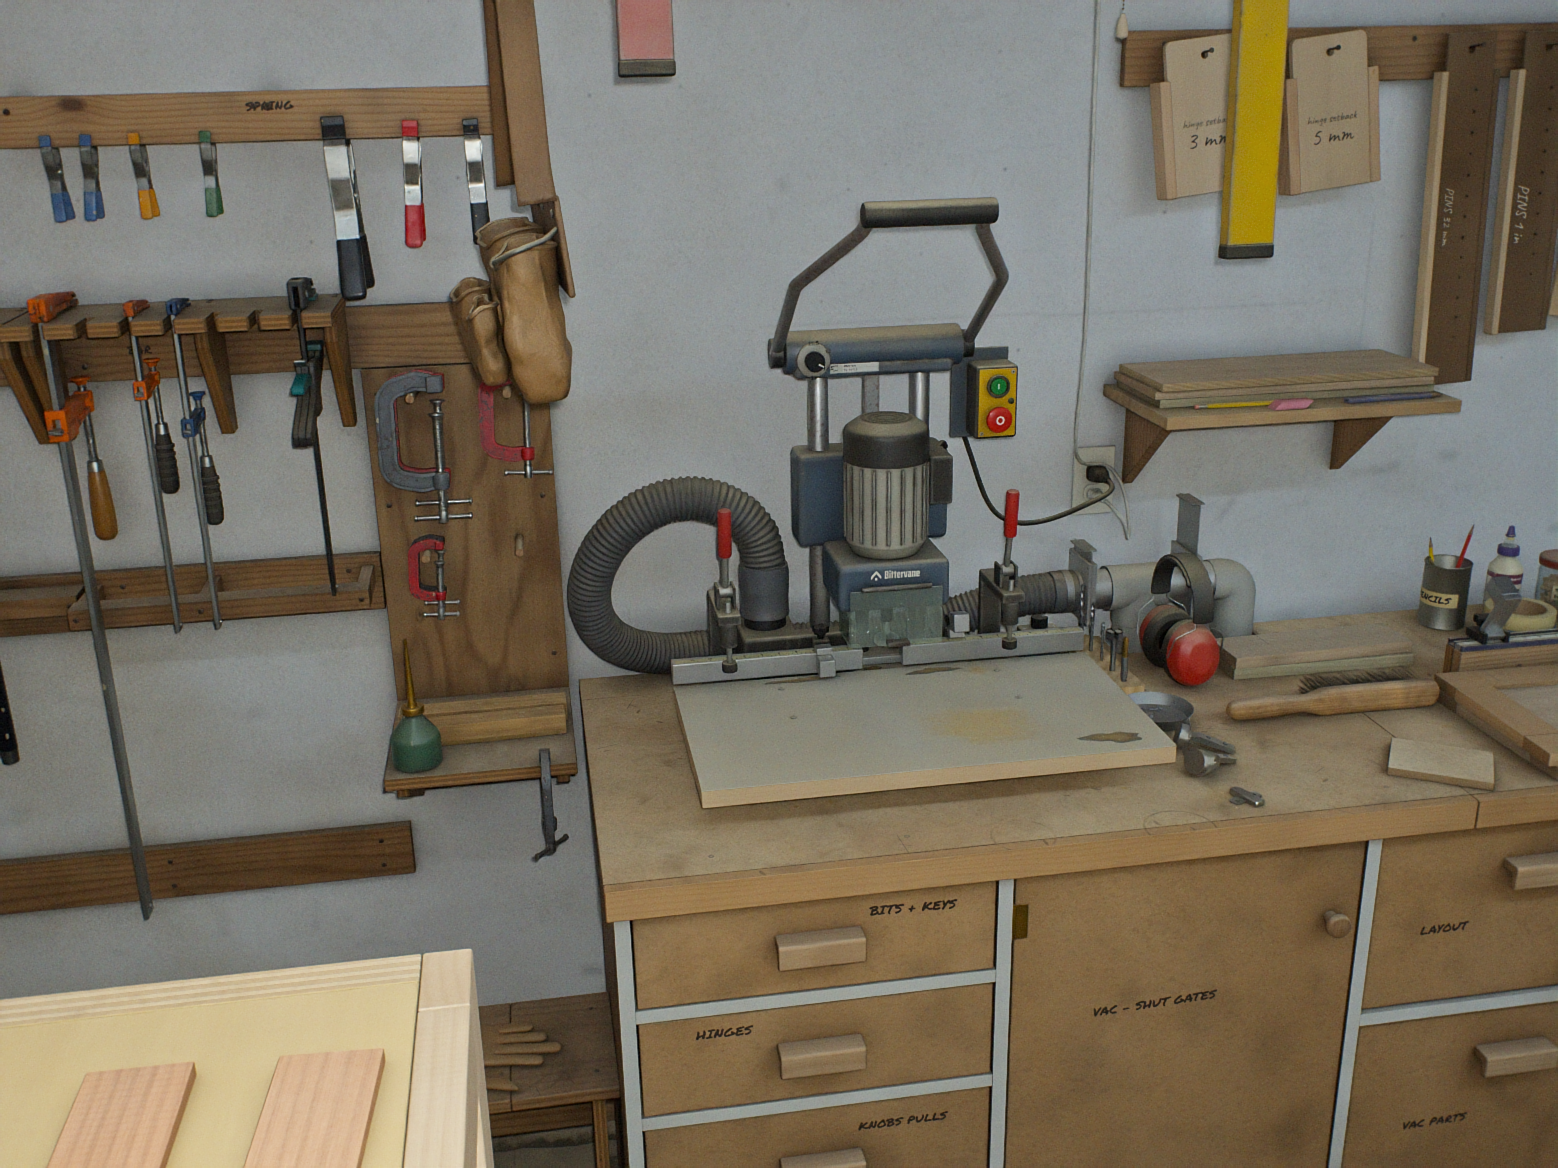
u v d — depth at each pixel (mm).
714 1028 1872
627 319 2251
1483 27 2309
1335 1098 2083
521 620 2355
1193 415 2191
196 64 2042
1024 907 1890
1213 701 2248
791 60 2171
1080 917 1911
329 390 2211
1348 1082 2072
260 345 2156
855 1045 1888
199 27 2028
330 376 2205
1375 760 2051
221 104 1968
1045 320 2362
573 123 2149
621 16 1503
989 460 2421
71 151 2051
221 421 2138
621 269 2226
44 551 2217
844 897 1842
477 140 2022
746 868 1812
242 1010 545
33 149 2042
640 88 2149
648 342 2268
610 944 2028
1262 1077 2046
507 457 2210
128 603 2136
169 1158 471
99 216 2010
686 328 2270
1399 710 2204
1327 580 2598
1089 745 1943
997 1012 1934
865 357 2096
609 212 2197
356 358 2184
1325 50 2246
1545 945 2060
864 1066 1892
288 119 1987
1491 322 2435
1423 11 2304
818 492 2157
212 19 2028
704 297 2260
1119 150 2294
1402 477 2558
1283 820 1897
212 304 2074
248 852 2404
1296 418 2214
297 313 2013
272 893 2454
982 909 1882
